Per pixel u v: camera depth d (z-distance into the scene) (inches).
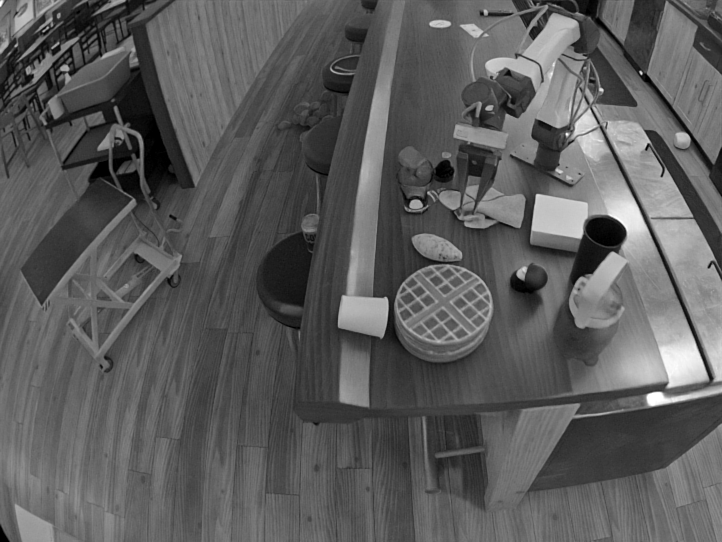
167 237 76.75
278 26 160.29
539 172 47.88
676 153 129.16
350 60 88.66
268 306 49.18
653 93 153.89
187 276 85.07
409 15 76.68
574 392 32.03
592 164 51.61
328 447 66.91
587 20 34.75
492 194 43.35
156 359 71.47
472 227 41.59
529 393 31.74
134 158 83.05
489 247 40.39
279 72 145.27
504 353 33.70
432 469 58.51
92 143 84.14
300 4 187.26
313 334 31.65
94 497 49.92
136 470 56.53
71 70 124.17
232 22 114.87
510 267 39.12
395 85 58.03
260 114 126.46
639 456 55.37
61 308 73.53
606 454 51.55
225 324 79.00
